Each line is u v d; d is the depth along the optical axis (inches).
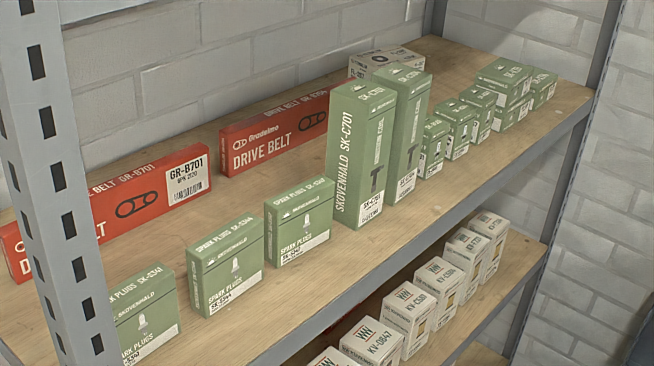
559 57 55.39
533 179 62.38
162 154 38.53
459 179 38.14
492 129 43.86
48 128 13.80
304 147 40.26
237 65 42.93
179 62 38.87
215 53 40.90
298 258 31.03
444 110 38.63
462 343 49.81
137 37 35.60
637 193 55.46
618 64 52.04
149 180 31.57
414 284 50.05
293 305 28.24
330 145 31.72
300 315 27.74
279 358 27.02
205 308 26.75
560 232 62.63
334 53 50.81
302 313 27.85
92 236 16.12
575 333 66.19
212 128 41.69
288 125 38.70
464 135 39.55
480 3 58.45
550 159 60.19
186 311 27.45
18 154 13.61
